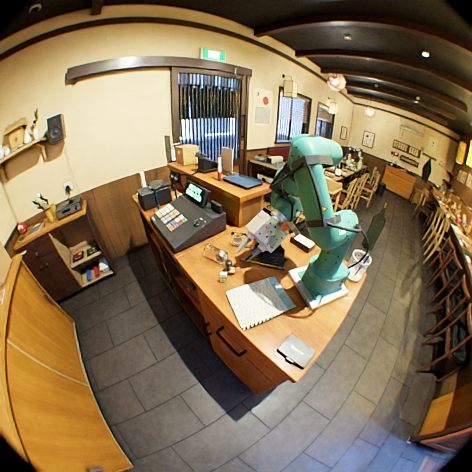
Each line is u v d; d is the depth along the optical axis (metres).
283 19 1.049
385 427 0.432
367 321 1.288
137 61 0.959
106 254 1.569
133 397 0.758
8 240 0.624
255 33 1.428
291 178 0.516
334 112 3.303
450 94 0.772
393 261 1.933
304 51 1.878
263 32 1.354
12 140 0.490
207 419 0.724
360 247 2.194
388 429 0.403
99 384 0.751
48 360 0.447
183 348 1.158
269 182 2.590
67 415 0.261
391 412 0.520
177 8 0.771
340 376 0.926
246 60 1.676
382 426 0.453
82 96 0.861
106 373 0.847
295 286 0.592
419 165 3.512
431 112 1.976
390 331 1.144
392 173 4.171
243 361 0.621
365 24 0.581
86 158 1.195
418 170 3.605
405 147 3.670
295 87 2.162
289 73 2.208
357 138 4.922
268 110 2.379
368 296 1.522
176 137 1.701
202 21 1.031
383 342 1.074
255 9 0.899
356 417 0.608
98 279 1.503
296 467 0.380
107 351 1.003
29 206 0.899
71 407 0.338
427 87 1.133
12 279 0.423
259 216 0.598
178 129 1.666
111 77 0.943
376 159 4.706
